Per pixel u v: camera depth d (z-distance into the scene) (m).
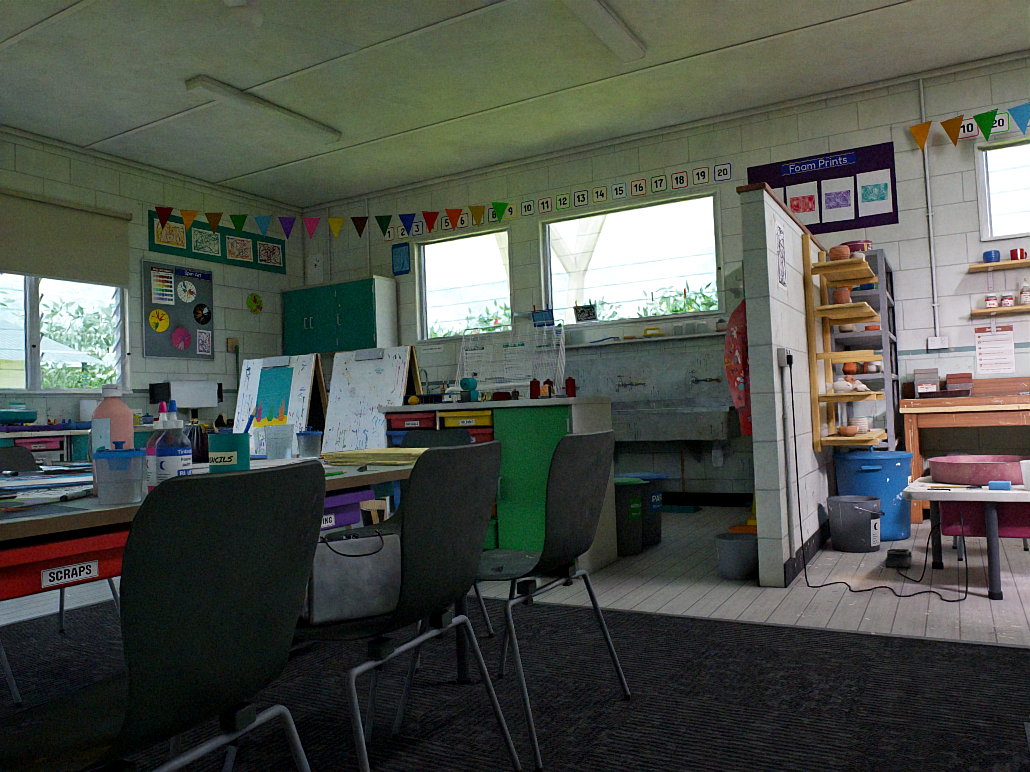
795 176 5.494
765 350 3.202
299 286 7.389
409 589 1.332
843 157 5.336
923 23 4.404
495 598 3.182
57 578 1.174
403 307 7.202
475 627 2.772
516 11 4.119
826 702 1.944
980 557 3.558
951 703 1.896
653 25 4.330
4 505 1.323
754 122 5.641
